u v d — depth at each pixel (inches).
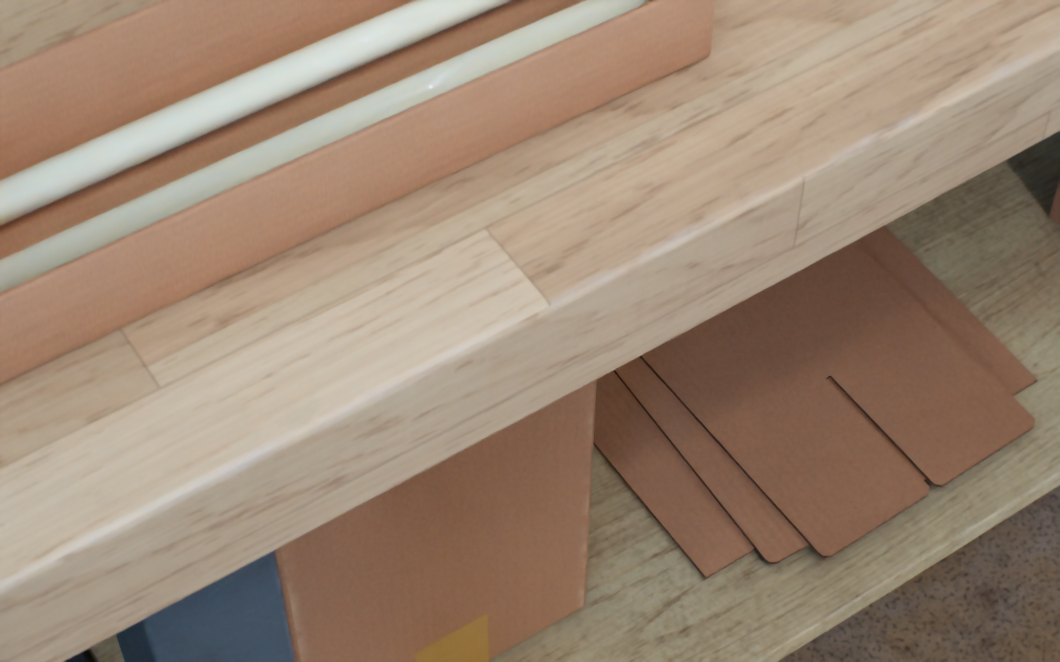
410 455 21.22
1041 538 60.67
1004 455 53.00
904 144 22.66
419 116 20.91
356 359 20.38
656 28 22.07
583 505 46.49
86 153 21.33
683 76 22.80
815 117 22.41
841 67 22.90
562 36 22.49
